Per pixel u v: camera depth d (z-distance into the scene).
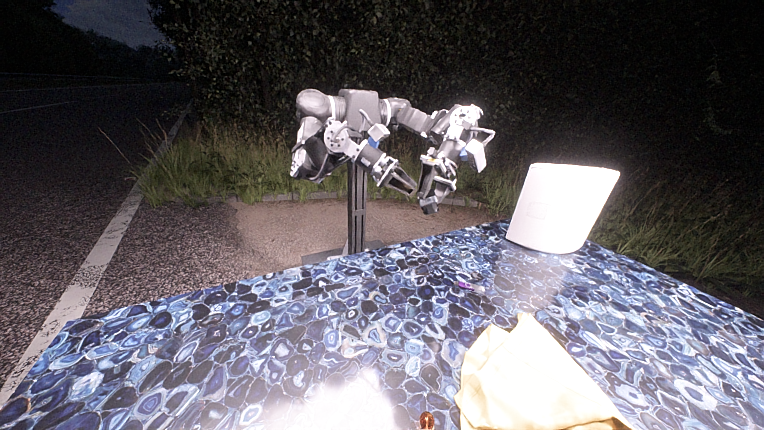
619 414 0.356
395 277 0.640
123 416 0.340
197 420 0.342
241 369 0.408
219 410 0.354
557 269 0.717
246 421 0.345
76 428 0.324
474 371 0.427
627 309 0.589
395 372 0.420
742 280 1.916
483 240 0.839
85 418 0.335
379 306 0.549
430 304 0.564
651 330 0.536
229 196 2.717
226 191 2.778
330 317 0.514
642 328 0.540
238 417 0.348
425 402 0.382
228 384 0.386
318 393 0.383
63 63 48.565
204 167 3.027
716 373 0.454
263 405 0.364
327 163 0.553
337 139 0.466
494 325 0.508
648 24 2.999
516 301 0.590
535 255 0.776
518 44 3.338
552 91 3.790
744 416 0.390
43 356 0.404
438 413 0.369
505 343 0.472
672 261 2.017
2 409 0.336
